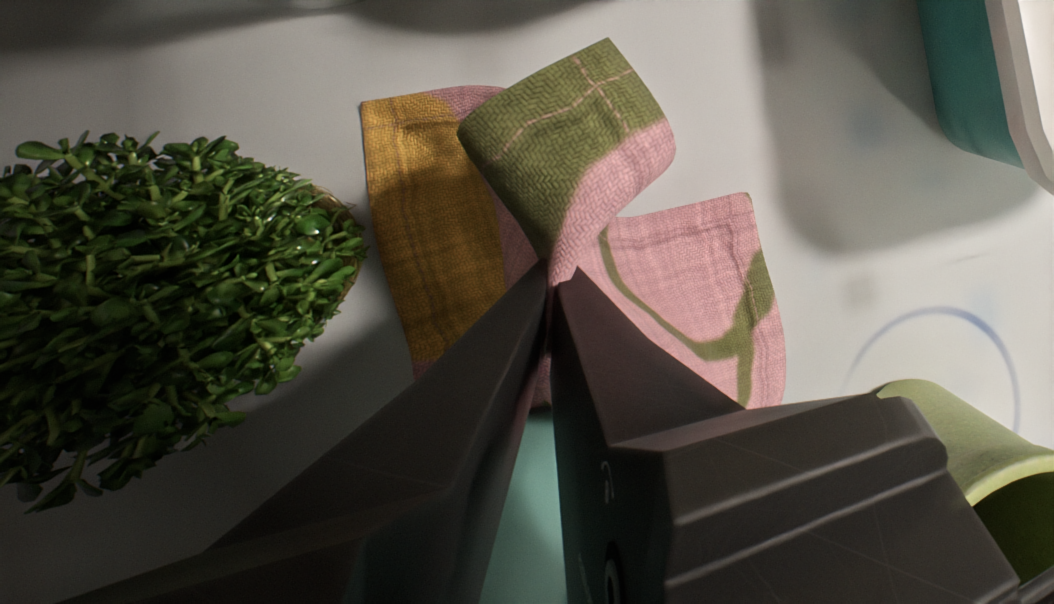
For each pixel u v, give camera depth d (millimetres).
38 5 137
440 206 157
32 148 99
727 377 164
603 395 64
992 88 158
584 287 90
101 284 102
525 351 77
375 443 53
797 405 56
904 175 208
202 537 133
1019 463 116
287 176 138
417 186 156
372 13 160
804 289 190
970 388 205
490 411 61
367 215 153
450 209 158
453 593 55
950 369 203
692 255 178
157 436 101
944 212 211
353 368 147
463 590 59
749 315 181
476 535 62
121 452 106
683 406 64
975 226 215
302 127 151
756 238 186
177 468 134
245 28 150
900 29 216
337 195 151
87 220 98
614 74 101
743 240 184
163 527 131
